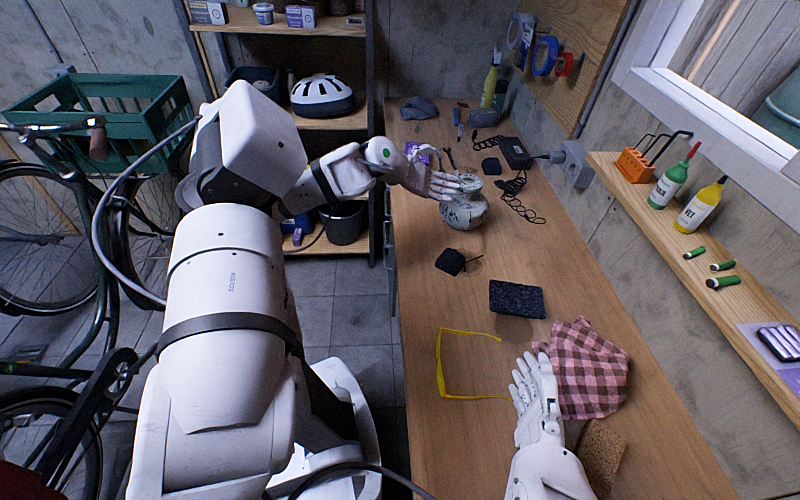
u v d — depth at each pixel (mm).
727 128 629
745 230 587
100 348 1650
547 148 1237
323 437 869
